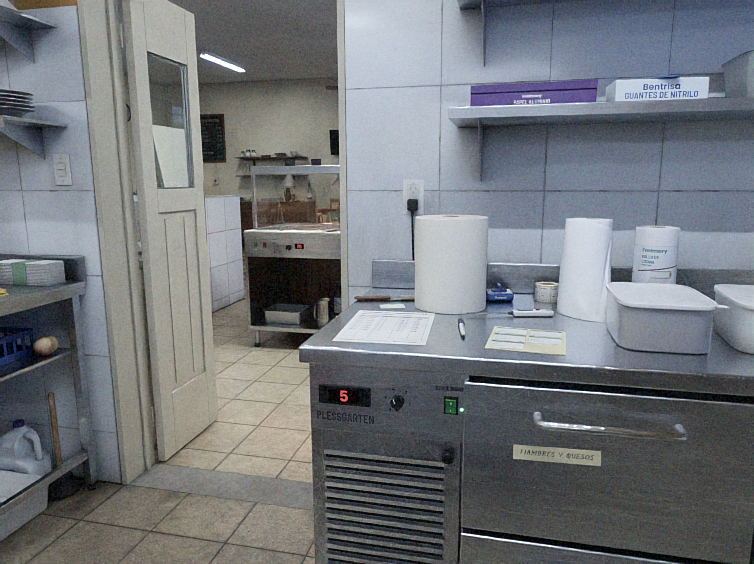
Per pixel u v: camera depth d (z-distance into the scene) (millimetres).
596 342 1230
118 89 2170
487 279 1775
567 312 1463
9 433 2253
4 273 2103
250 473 2418
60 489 2228
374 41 1781
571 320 1421
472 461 1172
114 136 2175
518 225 1778
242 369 3745
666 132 1635
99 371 2258
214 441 2716
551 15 1650
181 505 2182
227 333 4626
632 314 1232
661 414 1067
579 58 1653
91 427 2264
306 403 3171
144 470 2438
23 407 2384
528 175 1744
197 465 2488
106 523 2070
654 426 1074
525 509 1164
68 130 2096
